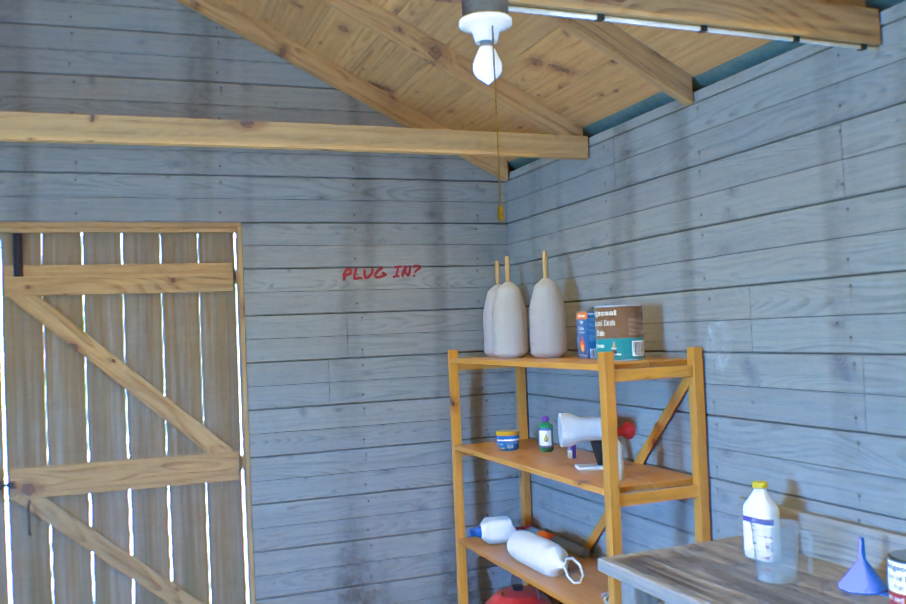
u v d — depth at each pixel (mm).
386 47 3641
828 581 2192
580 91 3336
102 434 3721
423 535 4125
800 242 2488
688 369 2893
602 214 3502
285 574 3889
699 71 2877
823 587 2146
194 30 3856
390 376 4104
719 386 2846
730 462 2802
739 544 2603
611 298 3486
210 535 3860
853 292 2310
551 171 3898
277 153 3963
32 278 3633
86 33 3695
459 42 3350
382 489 4065
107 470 3703
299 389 3950
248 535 3840
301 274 3977
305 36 3855
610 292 3462
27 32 3612
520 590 3827
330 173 4046
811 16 2108
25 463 3609
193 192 3824
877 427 2245
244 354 3871
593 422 3177
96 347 3711
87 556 3677
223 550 3876
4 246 3618
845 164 2323
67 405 3677
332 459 3989
